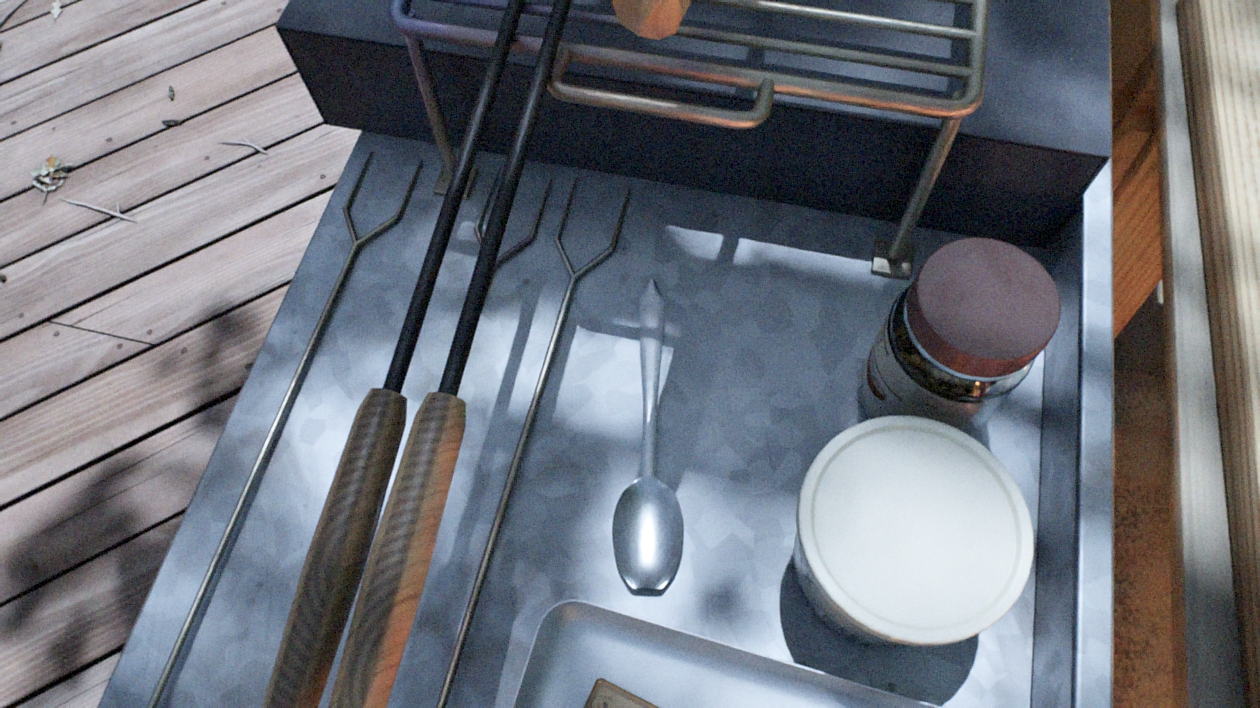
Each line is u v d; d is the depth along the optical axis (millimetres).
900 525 374
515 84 507
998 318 379
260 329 1534
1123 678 926
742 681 422
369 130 585
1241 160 623
